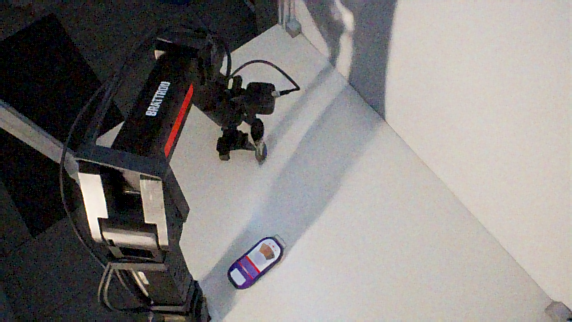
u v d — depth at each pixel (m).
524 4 0.449
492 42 0.518
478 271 0.782
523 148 0.587
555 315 0.731
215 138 0.878
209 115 0.660
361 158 0.861
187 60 0.514
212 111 0.648
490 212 0.761
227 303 0.763
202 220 0.817
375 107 0.891
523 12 0.456
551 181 0.579
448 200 0.830
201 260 0.790
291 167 0.855
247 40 1.846
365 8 0.701
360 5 0.708
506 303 0.761
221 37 0.620
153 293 0.554
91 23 1.882
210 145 0.872
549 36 0.447
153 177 0.386
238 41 1.845
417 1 0.586
